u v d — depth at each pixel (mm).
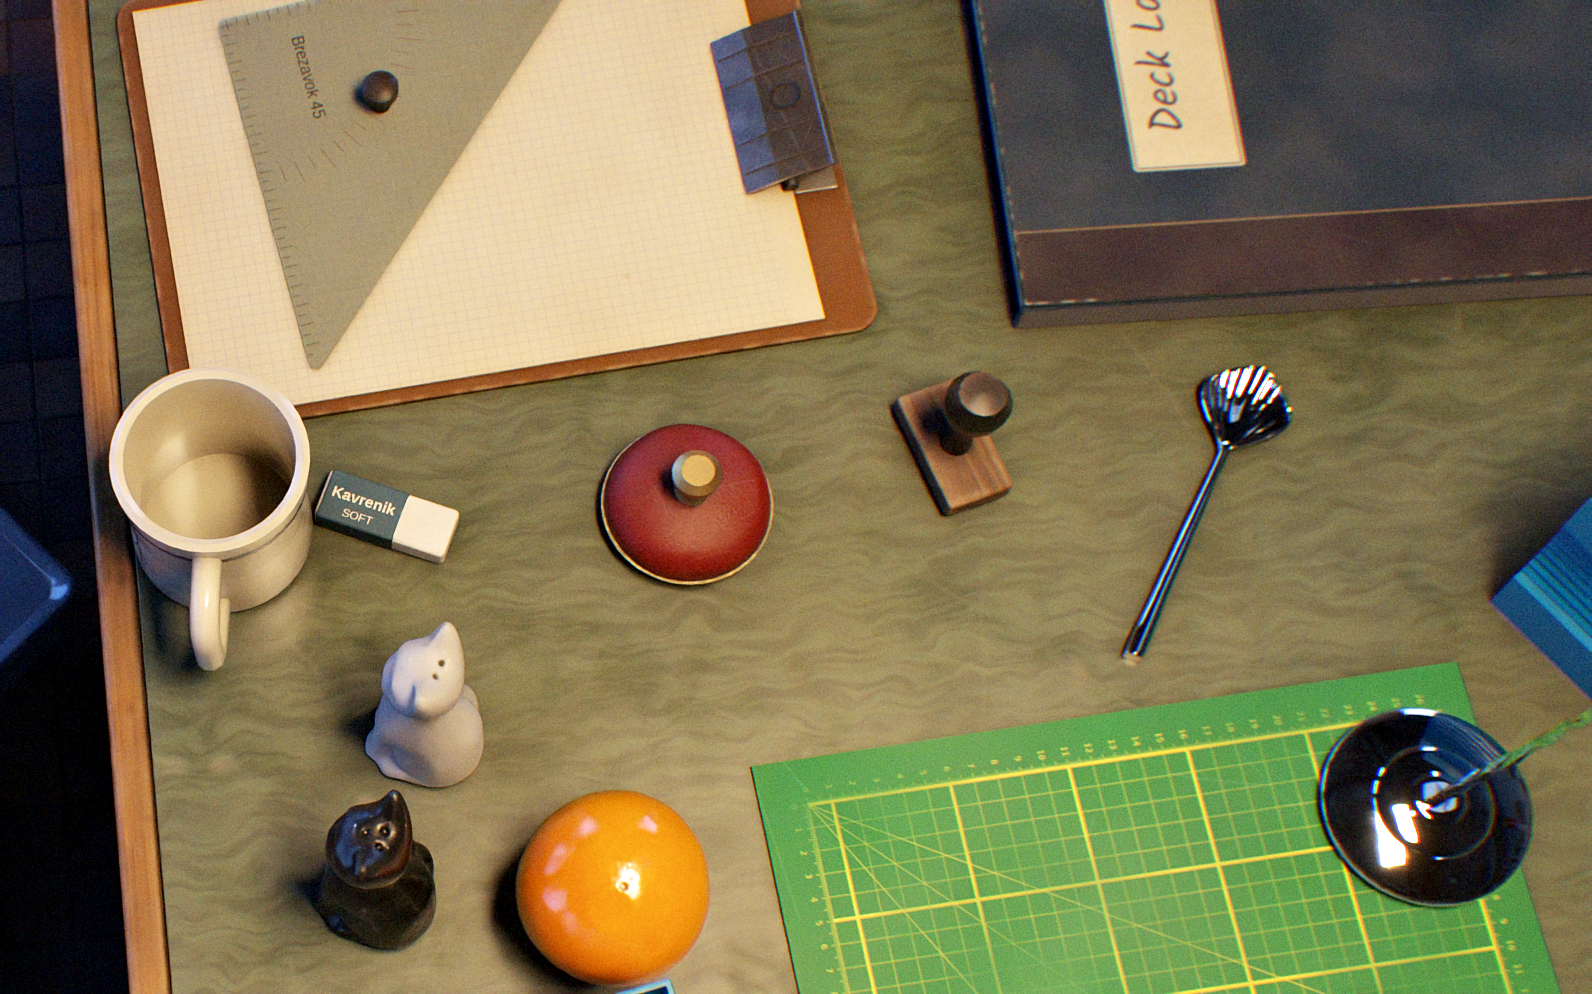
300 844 1019
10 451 2013
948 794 1009
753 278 1085
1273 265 1054
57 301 2054
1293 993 976
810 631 1037
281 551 1012
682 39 1124
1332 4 1093
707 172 1102
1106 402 1062
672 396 1074
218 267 1100
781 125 1092
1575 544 962
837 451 1062
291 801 1025
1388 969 977
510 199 1103
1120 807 1004
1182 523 1043
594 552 1053
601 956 936
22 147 2102
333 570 1056
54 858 1902
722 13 1128
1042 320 1067
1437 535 1036
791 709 1026
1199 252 1058
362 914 964
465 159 1111
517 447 1070
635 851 932
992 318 1078
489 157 1110
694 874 941
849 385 1071
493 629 1044
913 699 1025
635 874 929
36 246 2071
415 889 966
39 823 1912
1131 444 1056
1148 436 1056
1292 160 1070
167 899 1014
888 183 1101
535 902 946
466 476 1067
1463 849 976
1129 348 1070
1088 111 1082
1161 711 1015
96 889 1893
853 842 1005
